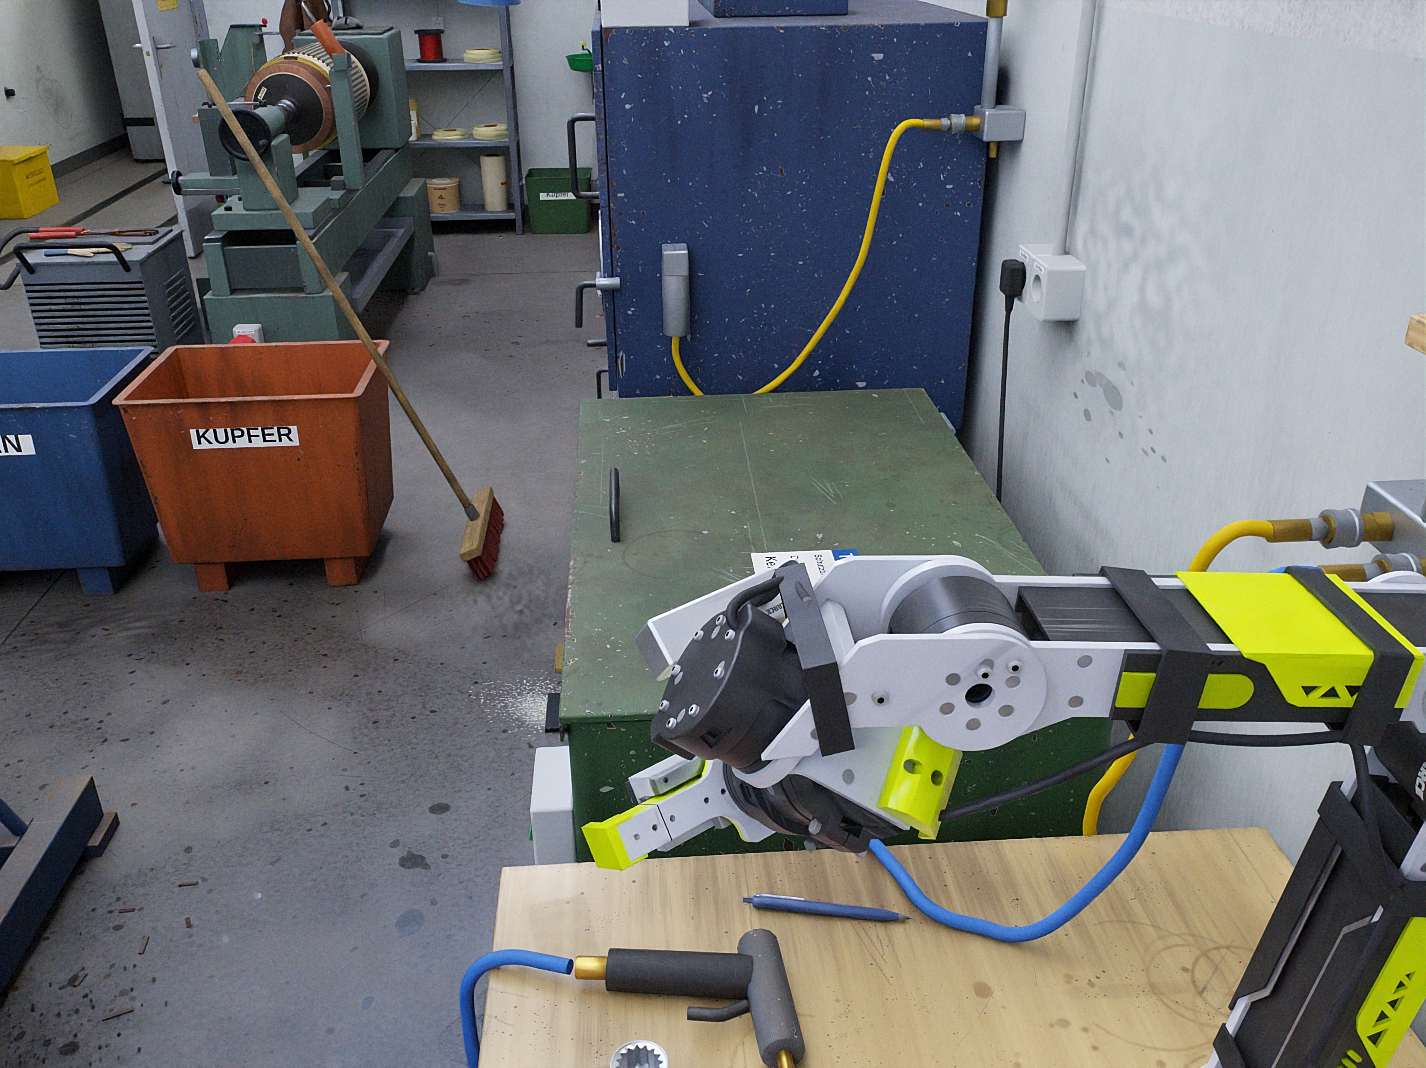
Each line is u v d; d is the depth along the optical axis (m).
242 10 6.704
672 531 1.542
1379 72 0.981
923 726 0.492
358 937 2.159
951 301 2.035
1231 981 0.963
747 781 0.518
